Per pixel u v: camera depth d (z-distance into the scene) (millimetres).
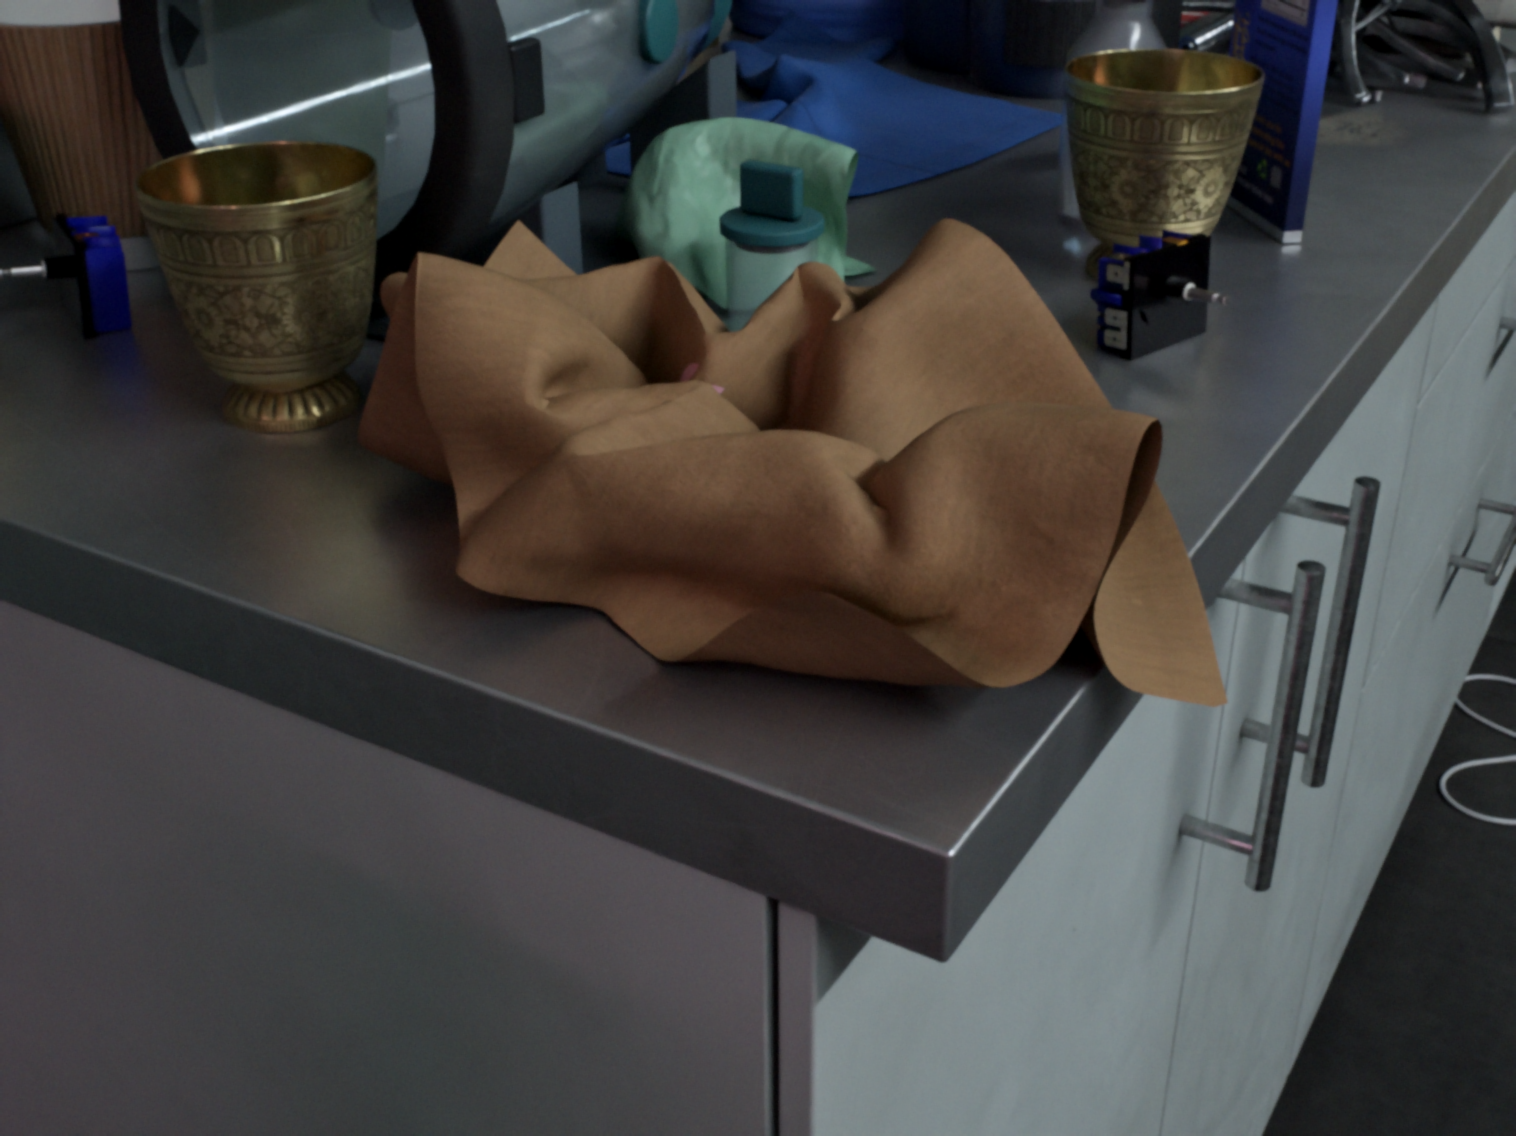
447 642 482
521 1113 542
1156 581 504
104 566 533
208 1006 622
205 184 618
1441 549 1415
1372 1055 1553
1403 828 1845
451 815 494
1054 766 451
